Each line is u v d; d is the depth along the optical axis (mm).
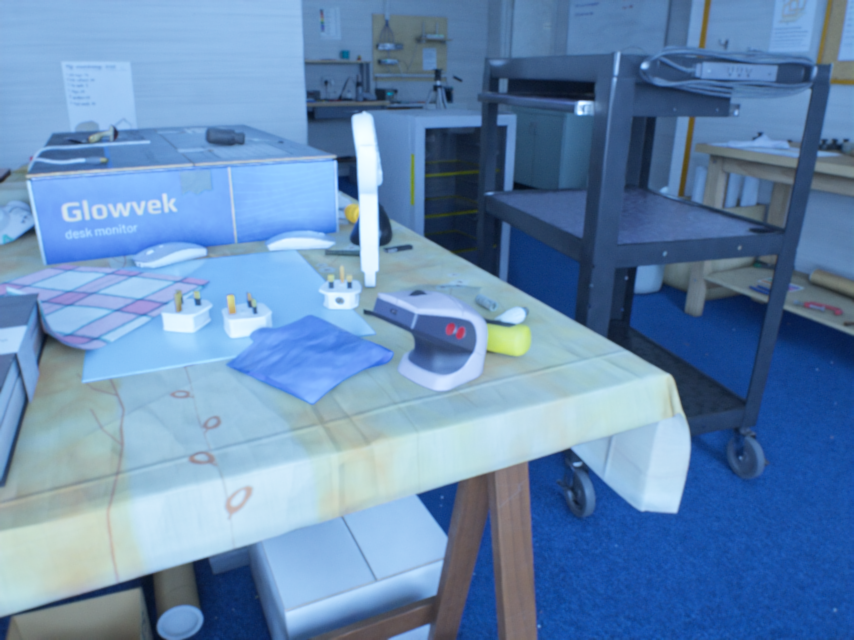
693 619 1232
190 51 2101
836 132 2625
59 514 399
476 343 581
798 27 2701
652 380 597
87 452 467
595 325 1376
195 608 1165
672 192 4681
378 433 496
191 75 2128
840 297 2480
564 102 1287
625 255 1336
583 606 1266
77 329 682
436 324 538
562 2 5418
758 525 1496
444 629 966
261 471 449
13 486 426
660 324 2719
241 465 452
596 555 1405
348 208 1172
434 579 1055
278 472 454
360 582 992
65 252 924
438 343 545
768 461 1636
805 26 2671
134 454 465
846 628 1201
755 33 2901
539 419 545
